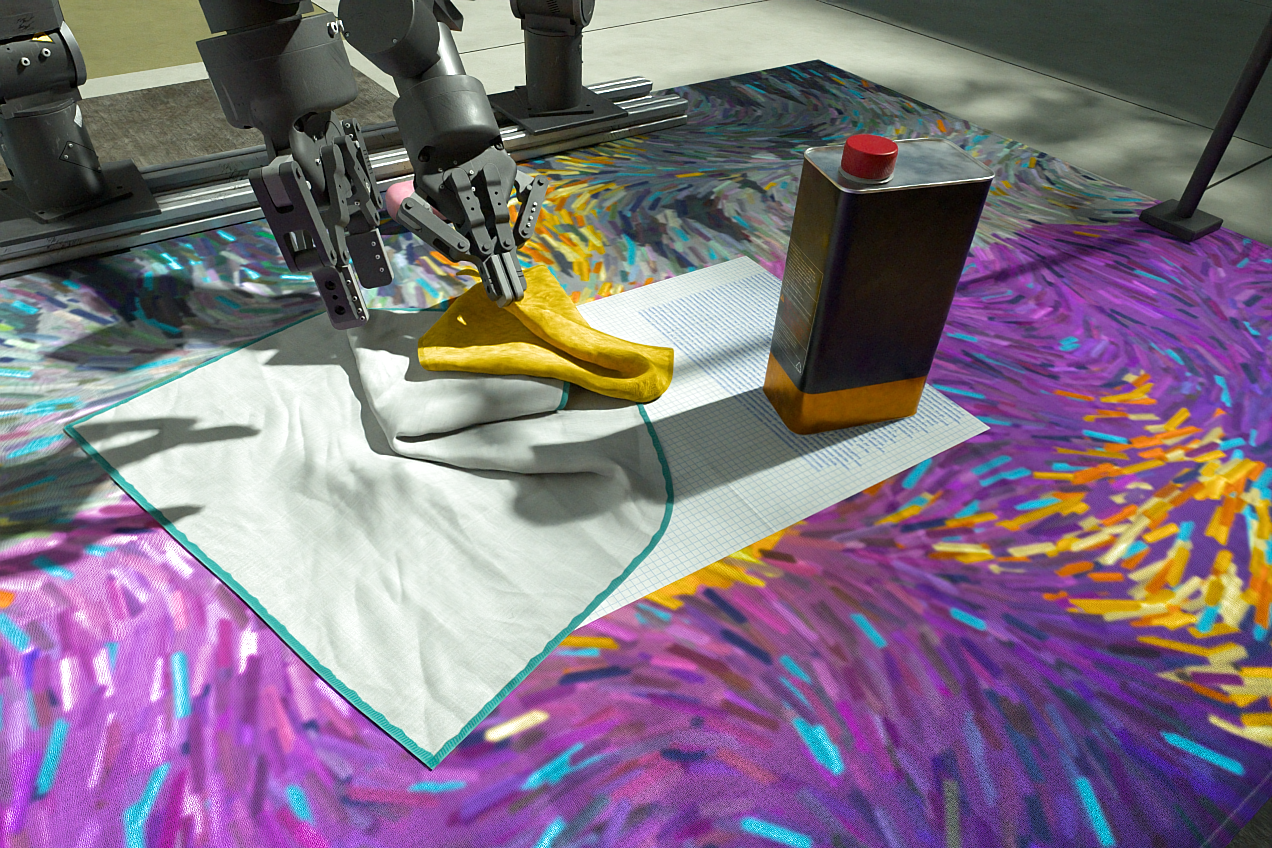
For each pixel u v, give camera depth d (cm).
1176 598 52.8
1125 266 85.3
